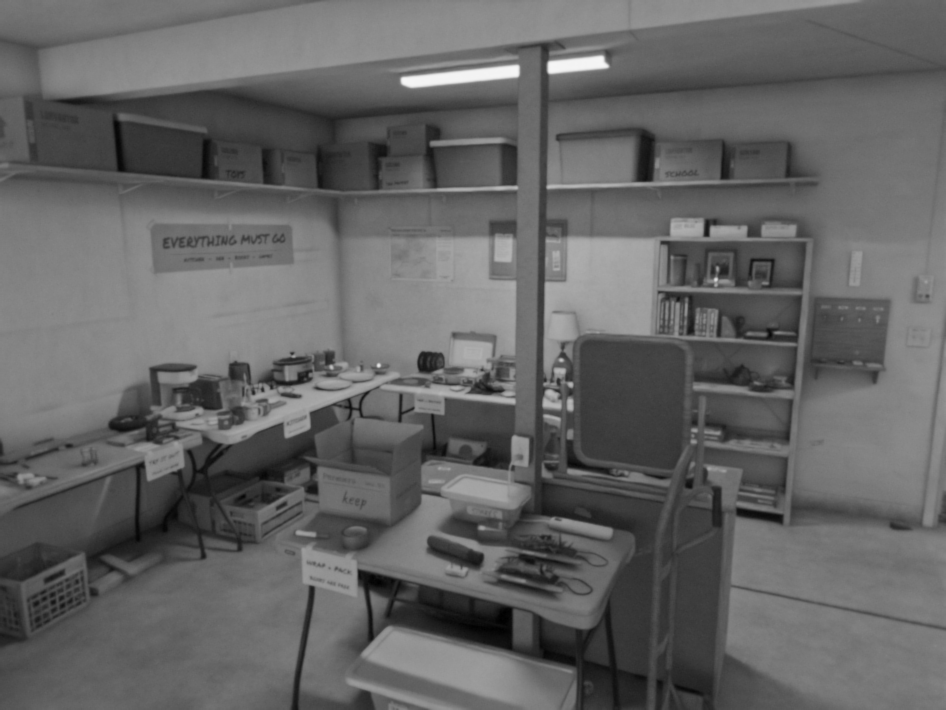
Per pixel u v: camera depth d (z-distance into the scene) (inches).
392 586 142.31
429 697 99.10
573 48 136.32
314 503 185.62
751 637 124.37
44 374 143.04
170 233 168.95
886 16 116.08
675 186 172.34
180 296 173.23
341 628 127.32
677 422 101.45
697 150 166.24
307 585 142.75
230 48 116.79
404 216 219.16
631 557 97.51
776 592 139.88
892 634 125.25
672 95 179.65
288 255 208.63
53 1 108.04
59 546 148.89
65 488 121.61
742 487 181.11
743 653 119.67
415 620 129.90
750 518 175.67
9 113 122.24
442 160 193.16
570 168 178.87
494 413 217.06
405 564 90.92
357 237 227.93
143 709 105.84
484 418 218.87
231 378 181.66
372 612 121.79
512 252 205.22
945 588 141.29
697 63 148.70
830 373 174.60
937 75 155.38
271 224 201.09
